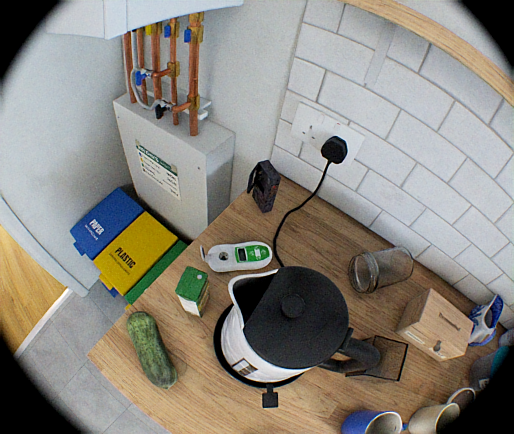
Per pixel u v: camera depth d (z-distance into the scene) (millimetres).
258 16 416
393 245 595
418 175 443
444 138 364
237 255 506
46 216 777
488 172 331
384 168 485
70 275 1023
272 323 245
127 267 875
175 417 318
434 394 363
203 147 627
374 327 467
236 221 576
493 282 433
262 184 574
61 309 1109
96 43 591
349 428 304
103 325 1133
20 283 1100
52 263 878
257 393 371
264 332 240
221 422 327
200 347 410
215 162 671
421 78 325
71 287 1065
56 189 777
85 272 1152
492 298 455
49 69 494
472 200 386
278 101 540
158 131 669
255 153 689
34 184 663
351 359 308
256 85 542
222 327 388
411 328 418
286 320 248
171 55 499
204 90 638
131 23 255
